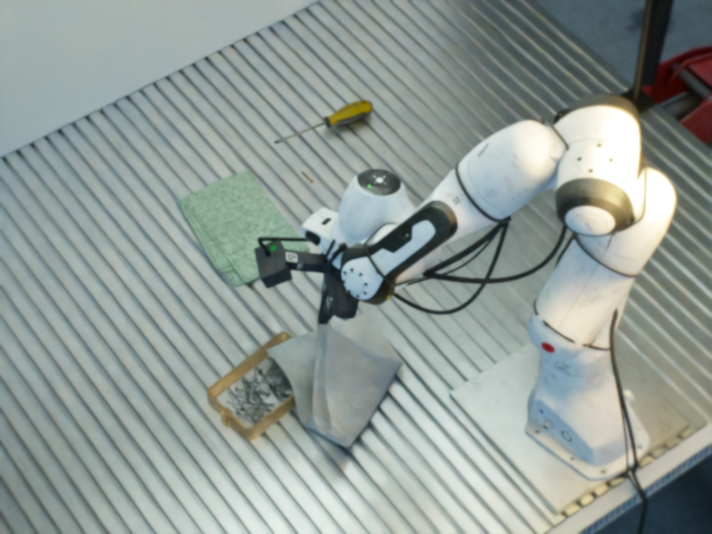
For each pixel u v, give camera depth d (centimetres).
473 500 268.4
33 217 310.9
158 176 317.6
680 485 355.5
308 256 260.6
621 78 330.2
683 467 275.7
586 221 218.2
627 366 282.9
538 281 297.4
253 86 332.4
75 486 273.4
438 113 325.4
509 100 327.1
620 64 439.6
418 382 283.8
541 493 267.2
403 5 346.1
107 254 304.5
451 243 303.7
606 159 218.8
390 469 272.7
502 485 270.1
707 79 410.3
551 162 223.3
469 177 229.0
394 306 296.2
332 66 334.9
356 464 274.9
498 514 266.6
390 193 247.4
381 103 327.6
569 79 330.5
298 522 266.7
